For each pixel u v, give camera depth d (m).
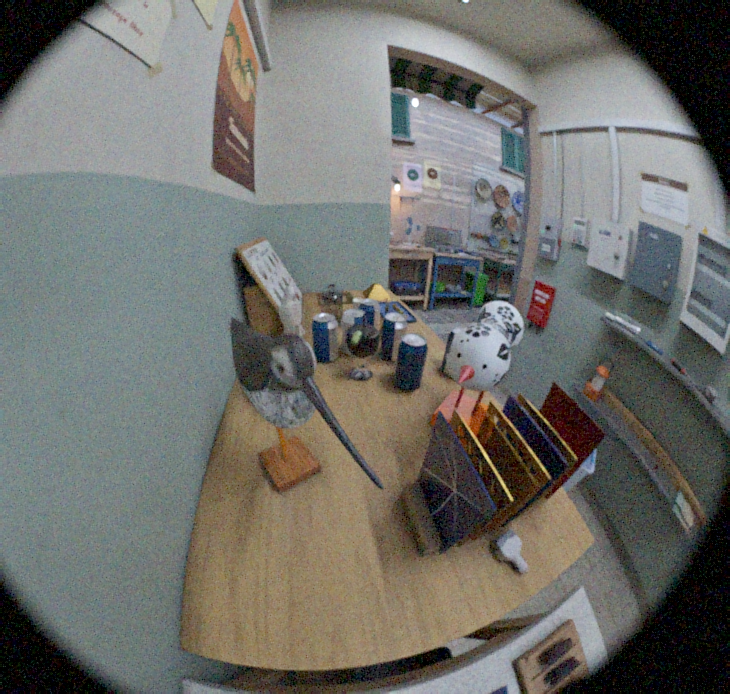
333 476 0.337
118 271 0.172
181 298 0.320
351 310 0.636
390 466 0.350
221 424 0.423
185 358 0.328
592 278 0.795
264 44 0.393
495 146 2.488
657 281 0.342
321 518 0.274
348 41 0.529
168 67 0.117
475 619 0.116
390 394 0.509
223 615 0.131
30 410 0.060
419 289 3.235
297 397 0.186
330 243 1.091
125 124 0.111
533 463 0.159
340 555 0.225
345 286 1.207
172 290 0.292
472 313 3.283
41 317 0.077
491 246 3.359
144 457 0.191
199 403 0.361
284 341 0.164
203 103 0.258
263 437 0.403
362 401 0.491
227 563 0.198
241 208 0.632
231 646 0.094
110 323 0.165
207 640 0.091
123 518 0.124
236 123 0.454
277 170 0.885
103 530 0.092
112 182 0.131
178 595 0.135
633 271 0.478
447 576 0.182
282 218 1.002
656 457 0.293
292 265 1.119
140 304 0.217
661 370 0.366
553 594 0.338
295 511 0.282
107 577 0.063
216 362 0.458
